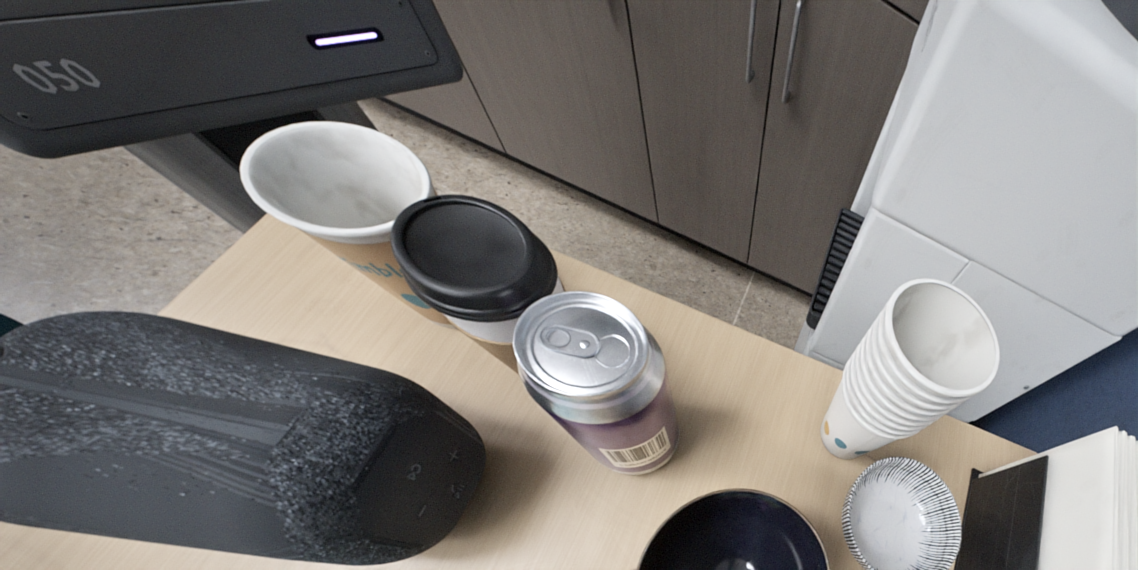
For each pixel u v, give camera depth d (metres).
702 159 0.855
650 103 0.775
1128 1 0.210
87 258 0.746
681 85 0.732
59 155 0.225
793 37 0.605
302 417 0.136
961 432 0.358
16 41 0.194
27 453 0.112
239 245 0.223
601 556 0.238
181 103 0.238
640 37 0.680
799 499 0.289
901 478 0.301
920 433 0.342
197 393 0.128
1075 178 0.252
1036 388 0.534
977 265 0.329
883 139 0.463
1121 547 0.205
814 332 0.490
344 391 0.145
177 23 0.219
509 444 0.239
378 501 0.153
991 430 0.604
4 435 0.111
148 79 0.225
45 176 0.759
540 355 0.146
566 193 1.104
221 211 0.441
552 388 0.142
